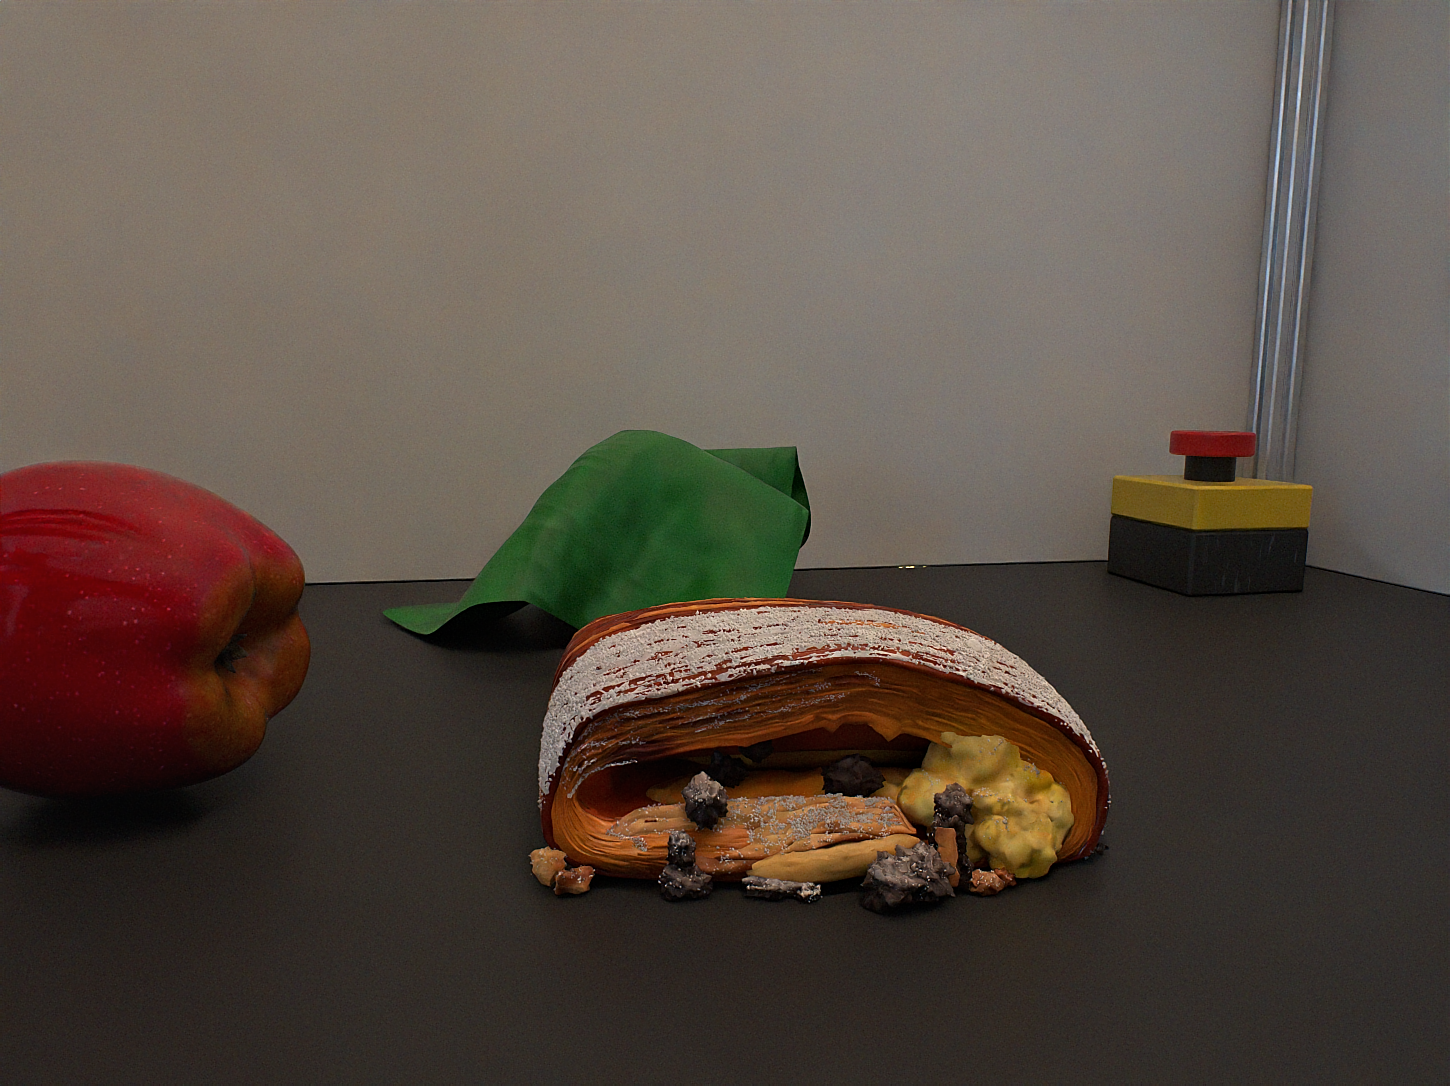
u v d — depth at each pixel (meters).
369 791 0.231
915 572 0.534
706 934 0.171
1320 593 0.487
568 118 0.476
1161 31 0.538
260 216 0.452
